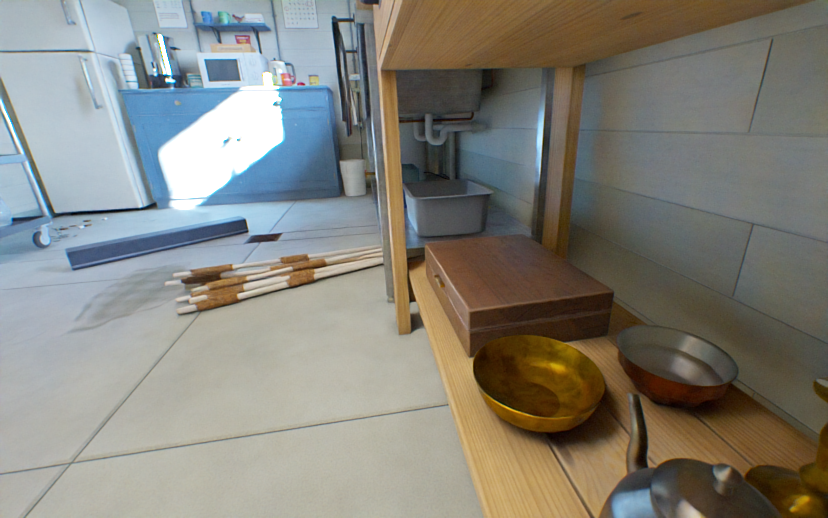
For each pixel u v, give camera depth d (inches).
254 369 37.54
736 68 23.94
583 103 40.68
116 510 24.00
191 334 44.44
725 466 9.13
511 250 34.69
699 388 18.49
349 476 25.73
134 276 62.92
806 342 21.42
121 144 107.24
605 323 26.74
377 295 52.75
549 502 15.61
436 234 52.13
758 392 24.53
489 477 16.79
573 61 32.04
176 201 118.12
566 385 21.46
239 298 51.98
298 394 33.80
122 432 30.25
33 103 99.99
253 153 116.44
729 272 25.68
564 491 16.04
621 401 20.96
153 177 113.63
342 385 34.76
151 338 43.90
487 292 26.42
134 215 109.93
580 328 26.41
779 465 16.85
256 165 117.77
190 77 116.15
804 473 14.39
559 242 42.05
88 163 106.91
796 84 20.75
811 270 20.85
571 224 45.37
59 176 106.77
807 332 21.39
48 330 46.59
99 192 109.90
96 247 68.13
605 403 20.87
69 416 32.18
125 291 57.08
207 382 35.87
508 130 62.26
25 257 75.23
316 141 118.41
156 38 109.62
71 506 24.37
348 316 47.26
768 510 9.01
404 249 39.12
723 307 26.37
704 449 17.79
